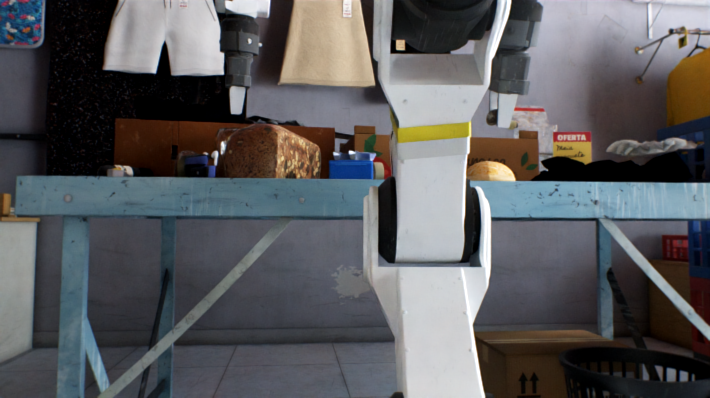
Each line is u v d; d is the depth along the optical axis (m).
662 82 2.979
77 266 1.003
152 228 2.646
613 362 1.473
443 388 0.717
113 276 2.613
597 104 2.930
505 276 2.819
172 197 0.995
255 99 2.736
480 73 0.815
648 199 1.069
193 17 2.619
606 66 2.949
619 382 1.128
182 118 1.405
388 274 0.853
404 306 0.807
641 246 2.908
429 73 0.822
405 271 0.850
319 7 2.693
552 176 1.185
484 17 0.718
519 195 1.048
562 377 1.454
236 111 1.261
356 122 2.784
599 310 1.791
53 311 2.575
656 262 2.821
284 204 1.011
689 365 1.301
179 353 2.456
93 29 2.623
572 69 2.927
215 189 1.003
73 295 1.000
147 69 2.584
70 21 2.608
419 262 0.891
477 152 1.466
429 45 0.770
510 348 1.505
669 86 2.845
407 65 0.840
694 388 1.107
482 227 0.861
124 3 2.596
